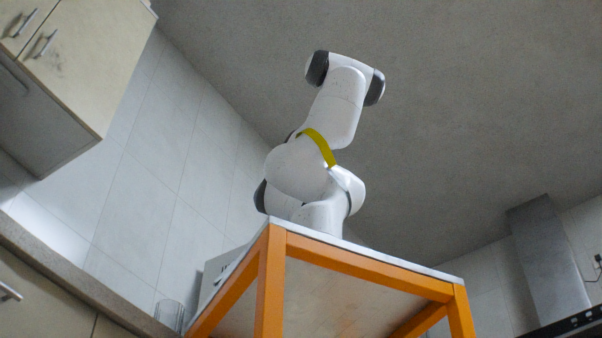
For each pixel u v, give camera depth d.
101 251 1.685
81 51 1.567
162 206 2.065
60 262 0.861
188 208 2.203
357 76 1.344
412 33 2.699
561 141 3.180
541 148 3.207
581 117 3.074
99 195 1.795
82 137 1.484
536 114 3.045
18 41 1.346
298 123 3.014
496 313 3.342
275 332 0.688
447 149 3.175
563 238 3.147
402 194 3.388
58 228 1.570
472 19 2.663
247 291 0.937
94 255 1.650
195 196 2.283
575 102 3.005
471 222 3.585
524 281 3.388
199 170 2.398
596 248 3.251
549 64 2.841
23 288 0.792
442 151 3.183
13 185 1.487
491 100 2.971
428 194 3.399
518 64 2.834
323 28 2.664
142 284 1.776
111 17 1.777
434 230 3.616
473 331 0.877
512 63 2.828
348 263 0.851
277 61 2.767
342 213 1.180
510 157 3.238
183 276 1.979
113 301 0.923
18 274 0.796
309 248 0.832
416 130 3.077
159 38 2.590
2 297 0.744
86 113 1.474
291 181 1.195
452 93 2.931
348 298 0.960
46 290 0.831
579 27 2.708
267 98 2.904
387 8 2.611
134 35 1.855
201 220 2.242
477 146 3.171
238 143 2.811
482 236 3.683
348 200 1.216
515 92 2.944
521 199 3.473
